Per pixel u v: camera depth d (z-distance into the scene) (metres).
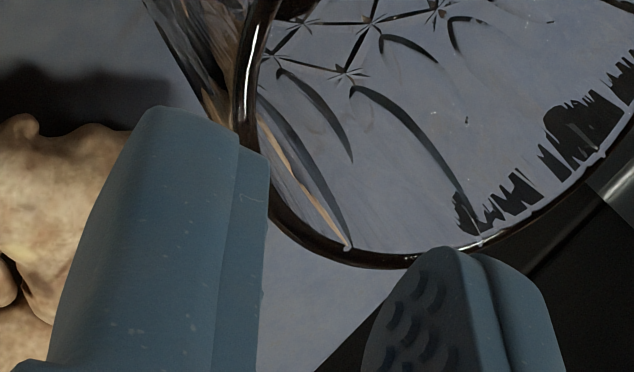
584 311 0.533
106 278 0.059
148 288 0.059
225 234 0.067
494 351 0.074
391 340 0.088
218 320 0.060
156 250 0.062
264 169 0.078
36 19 0.212
